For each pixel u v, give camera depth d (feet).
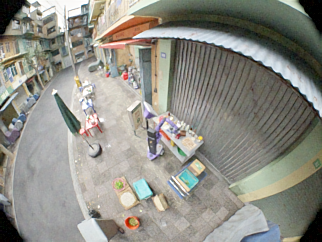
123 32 9.809
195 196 6.599
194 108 7.617
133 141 10.224
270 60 1.101
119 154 9.094
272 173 3.068
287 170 2.142
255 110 3.795
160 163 8.716
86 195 5.829
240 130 4.990
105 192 6.422
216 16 2.626
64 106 4.812
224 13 2.057
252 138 4.331
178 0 1.901
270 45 1.297
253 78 3.224
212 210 5.567
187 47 5.431
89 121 9.993
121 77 22.195
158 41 6.534
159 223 5.095
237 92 4.337
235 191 6.082
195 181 6.255
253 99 3.697
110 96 16.164
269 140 3.425
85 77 24.901
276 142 3.039
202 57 5.055
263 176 3.658
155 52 7.309
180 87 7.849
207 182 7.377
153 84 10.070
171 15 4.165
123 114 13.015
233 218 4.063
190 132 7.812
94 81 21.638
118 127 11.451
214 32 2.180
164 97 9.506
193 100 7.245
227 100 5.064
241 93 4.161
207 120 7.012
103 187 6.695
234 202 5.674
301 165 1.319
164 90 9.008
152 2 2.207
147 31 4.334
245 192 5.123
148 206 6.057
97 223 2.966
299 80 0.651
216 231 3.723
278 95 2.443
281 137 2.729
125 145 9.844
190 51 5.382
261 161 4.067
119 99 15.491
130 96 16.093
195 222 5.022
